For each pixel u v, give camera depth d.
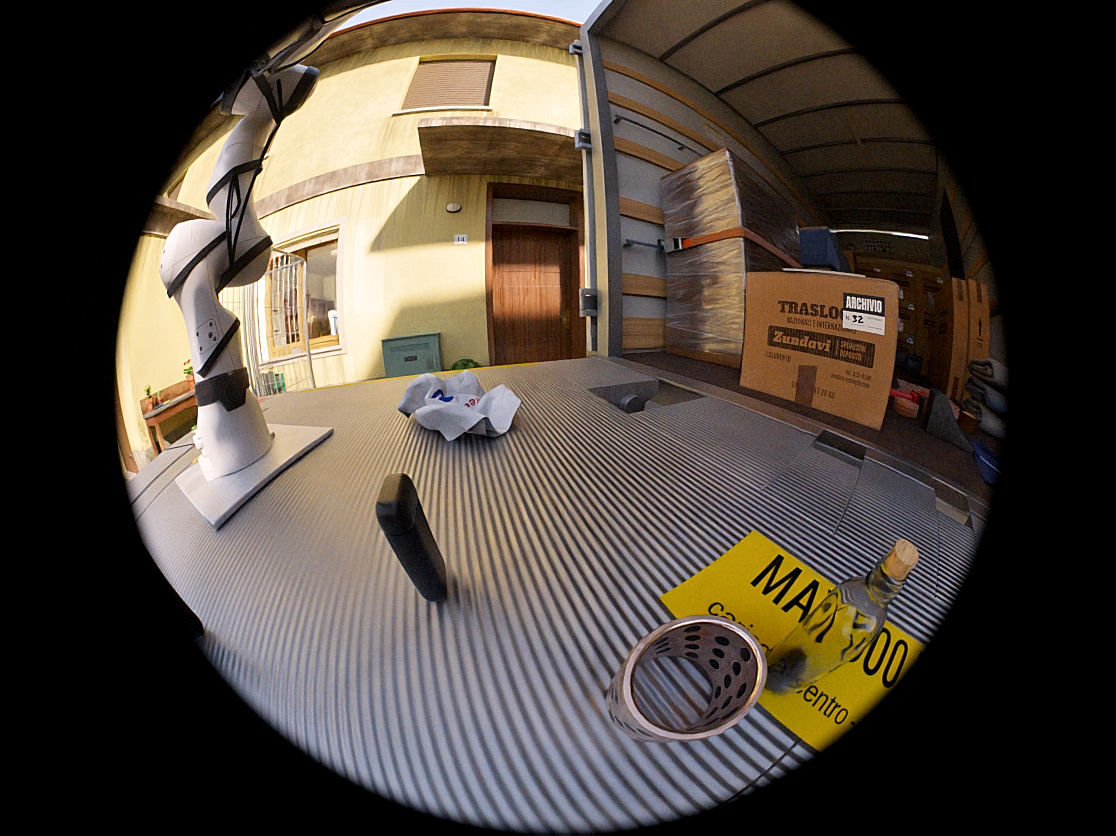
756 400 0.475
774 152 1.308
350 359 2.225
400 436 0.354
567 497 0.236
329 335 2.249
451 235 2.331
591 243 1.038
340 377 2.213
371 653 0.065
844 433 0.275
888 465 0.155
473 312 2.638
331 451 0.285
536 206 2.799
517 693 0.065
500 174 2.262
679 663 0.075
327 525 0.155
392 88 1.297
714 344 0.877
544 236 2.922
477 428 0.350
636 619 0.111
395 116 1.538
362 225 1.907
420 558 0.104
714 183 0.679
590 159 0.926
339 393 0.589
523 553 0.169
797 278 0.395
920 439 0.155
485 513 0.211
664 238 1.073
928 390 0.382
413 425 0.397
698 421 0.395
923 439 0.149
